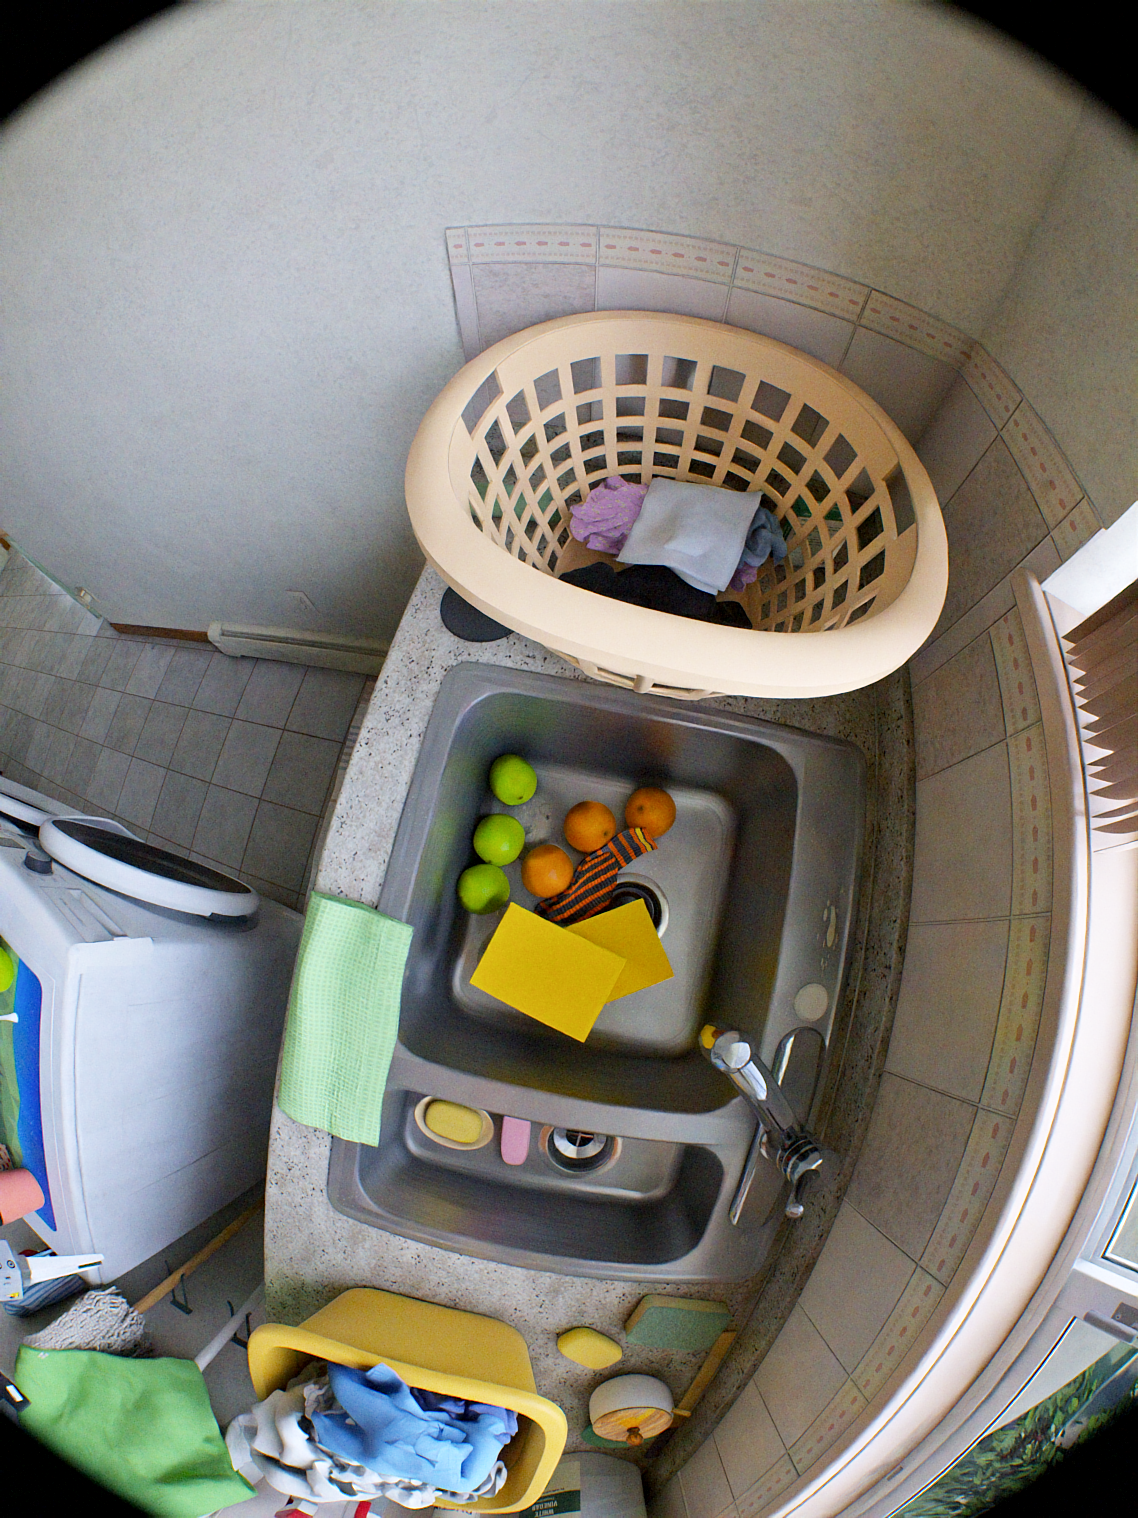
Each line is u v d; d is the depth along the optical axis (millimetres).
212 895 798
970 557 374
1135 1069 142
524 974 535
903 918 415
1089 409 170
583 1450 216
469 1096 424
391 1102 487
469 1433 134
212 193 205
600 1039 606
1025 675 295
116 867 641
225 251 305
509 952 545
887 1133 317
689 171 232
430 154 228
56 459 635
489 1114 542
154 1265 412
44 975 388
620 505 528
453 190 279
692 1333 292
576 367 515
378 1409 134
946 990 323
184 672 1617
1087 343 138
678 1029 614
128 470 725
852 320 344
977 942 303
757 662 260
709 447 597
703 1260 354
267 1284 319
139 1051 512
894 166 142
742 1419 184
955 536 399
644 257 346
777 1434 130
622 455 637
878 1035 383
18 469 626
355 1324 250
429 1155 518
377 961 458
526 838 697
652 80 128
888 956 413
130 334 390
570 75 131
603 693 549
